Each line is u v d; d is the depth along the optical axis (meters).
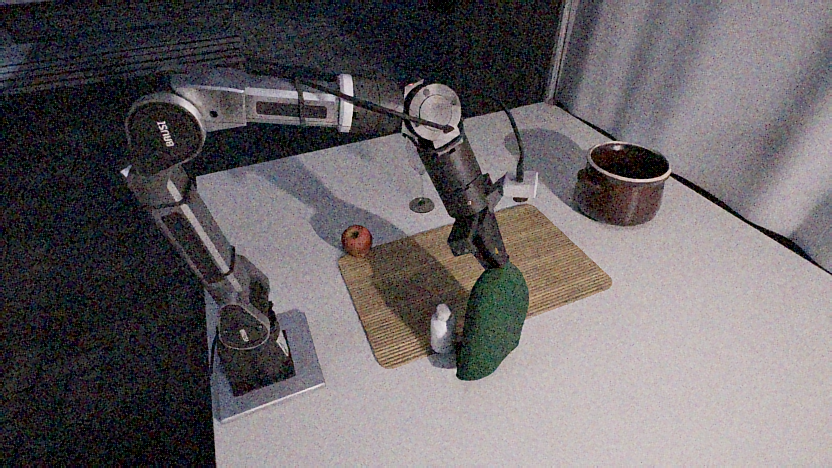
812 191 0.825
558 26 1.260
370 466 0.574
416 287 0.805
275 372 0.660
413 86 0.455
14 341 1.707
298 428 0.615
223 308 0.537
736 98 0.902
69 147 2.881
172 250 2.086
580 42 1.254
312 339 0.716
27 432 1.430
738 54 0.873
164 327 1.740
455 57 2.297
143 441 1.396
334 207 1.005
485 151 1.181
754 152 0.898
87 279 1.954
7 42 3.302
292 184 1.082
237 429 0.616
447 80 3.601
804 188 0.832
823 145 0.784
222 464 0.581
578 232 0.918
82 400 1.509
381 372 0.678
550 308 0.761
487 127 1.285
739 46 0.867
